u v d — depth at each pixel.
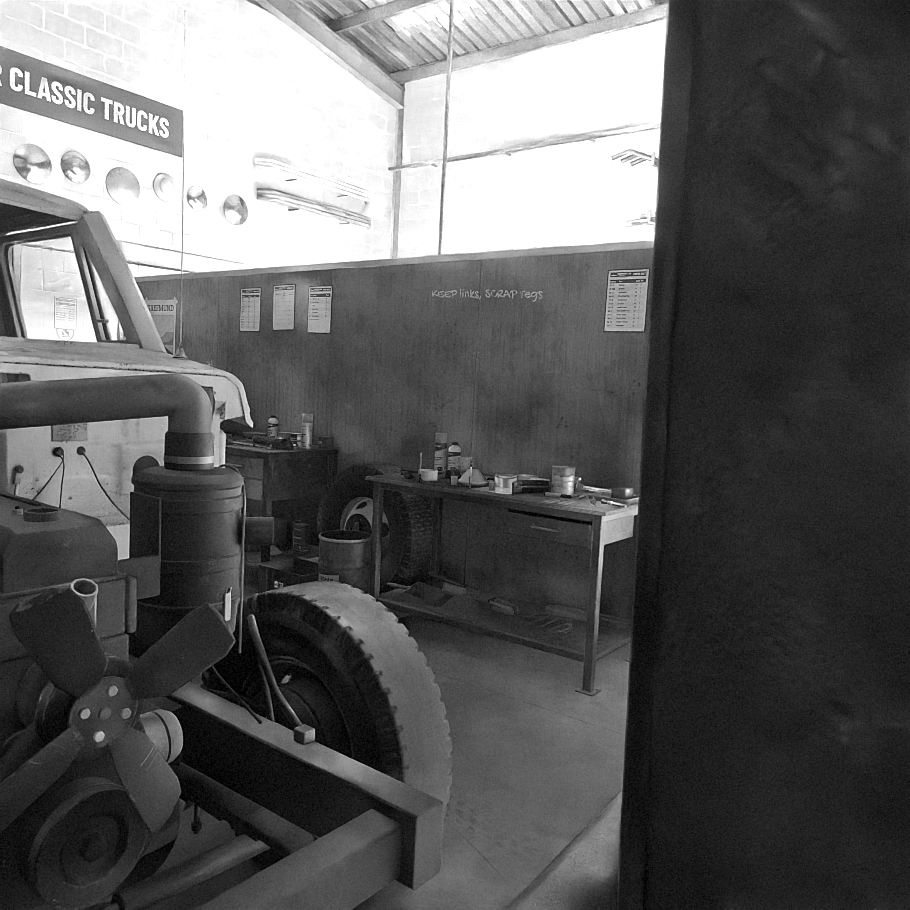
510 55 9.920
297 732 1.423
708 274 0.147
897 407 0.128
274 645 1.968
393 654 1.828
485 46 10.098
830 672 0.141
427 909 1.949
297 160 9.928
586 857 0.303
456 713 3.117
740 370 0.145
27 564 1.067
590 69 9.459
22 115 7.276
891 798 0.137
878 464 0.131
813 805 0.146
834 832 0.144
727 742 0.156
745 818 0.154
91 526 1.140
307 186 10.101
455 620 3.816
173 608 1.350
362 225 10.690
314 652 1.866
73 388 1.296
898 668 0.134
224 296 5.727
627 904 0.174
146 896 1.386
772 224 0.137
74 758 1.043
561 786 2.585
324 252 10.441
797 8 0.130
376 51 10.660
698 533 0.155
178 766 1.586
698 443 0.153
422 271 4.624
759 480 0.145
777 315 0.139
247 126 9.278
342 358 5.043
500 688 3.398
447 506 4.587
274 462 4.705
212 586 1.379
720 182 0.143
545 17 9.313
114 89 7.934
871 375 0.130
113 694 1.050
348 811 1.291
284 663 2.030
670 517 0.159
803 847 0.148
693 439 0.153
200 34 8.670
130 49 8.045
